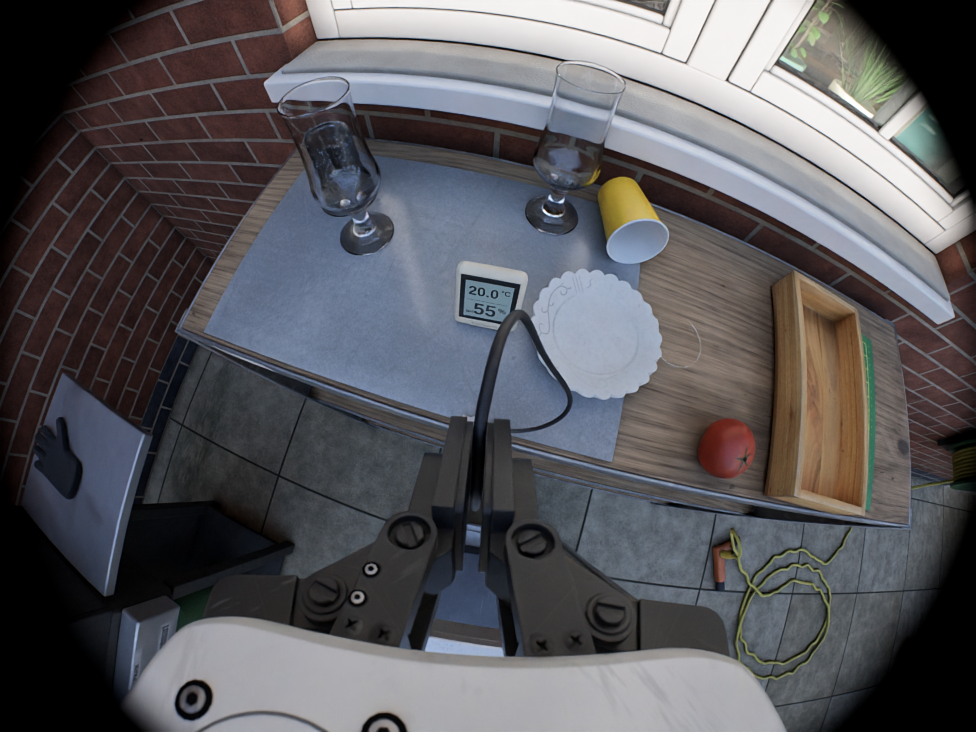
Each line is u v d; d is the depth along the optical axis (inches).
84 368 29.48
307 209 16.21
